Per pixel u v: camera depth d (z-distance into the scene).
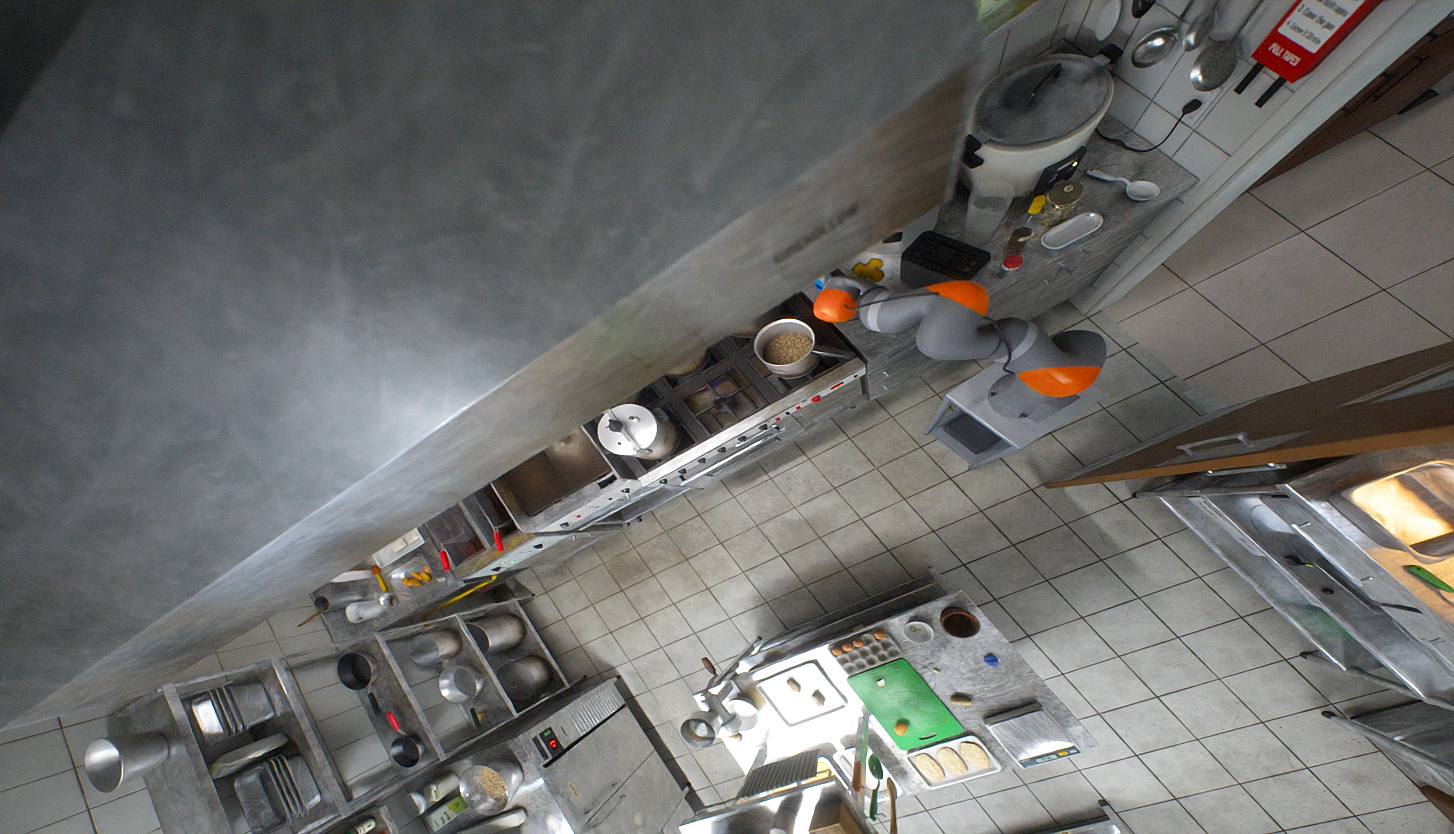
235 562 0.766
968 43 0.436
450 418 0.635
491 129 0.428
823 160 0.485
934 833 2.340
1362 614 1.534
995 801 2.261
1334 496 1.221
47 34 0.363
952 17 0.421
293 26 0.366
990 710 1.498
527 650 2.904
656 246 0.520
